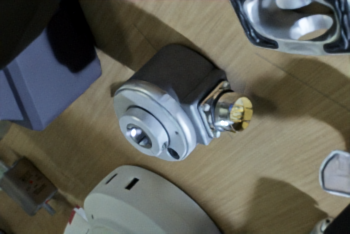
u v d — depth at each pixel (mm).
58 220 817
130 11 448
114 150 599
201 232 557
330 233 146
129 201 557
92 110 575
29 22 130
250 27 347
